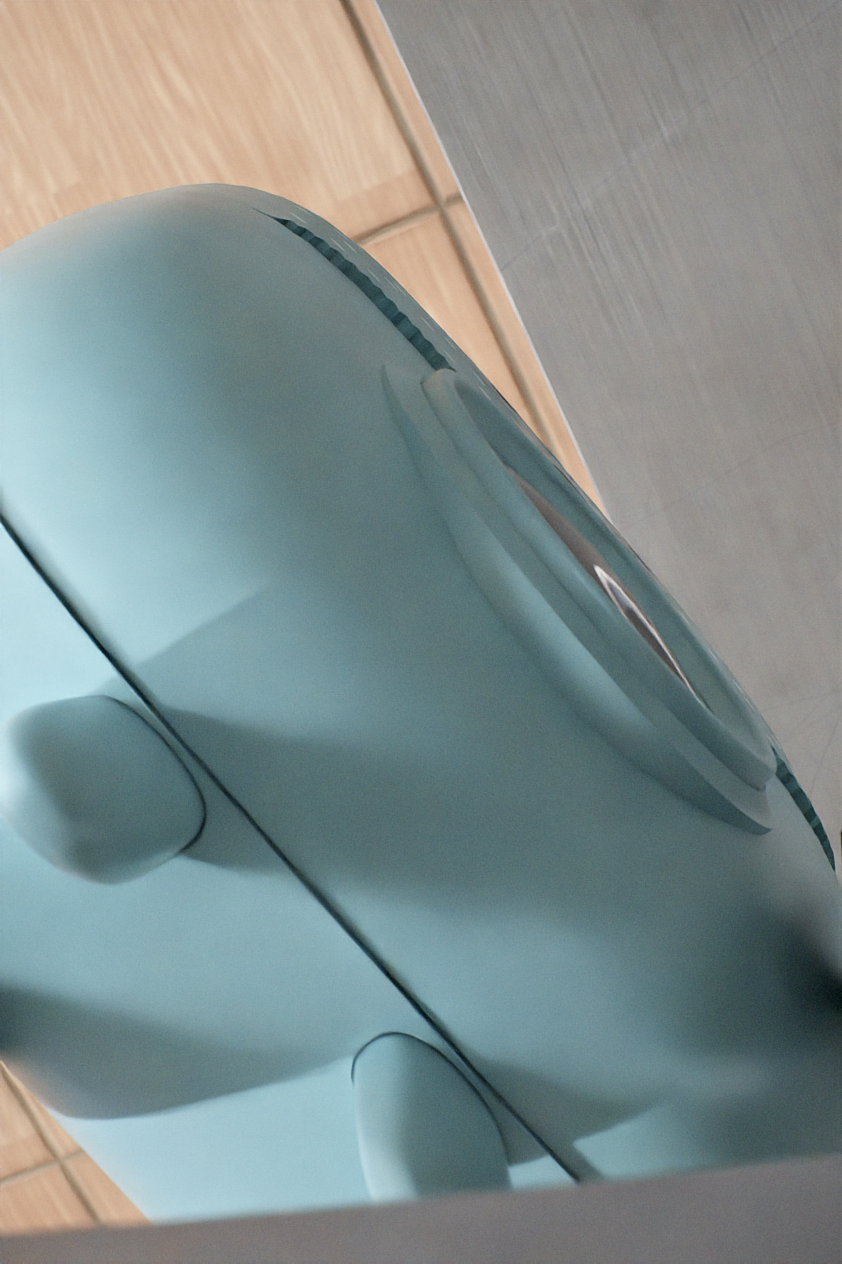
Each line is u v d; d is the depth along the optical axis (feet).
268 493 0.452
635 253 1.325
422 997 0.454
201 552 0.446
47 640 0.446
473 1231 0.188
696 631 0.674
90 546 0.446
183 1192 0.472
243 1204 0.467
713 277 1.331
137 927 0.453
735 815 0.495
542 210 1.314
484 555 0.474
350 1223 0.192
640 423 1.363
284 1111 0.459
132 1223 0.196
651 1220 0.187
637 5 1.272
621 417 1.361
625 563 0.570
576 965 0.456
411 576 0.461
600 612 0.477
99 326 0.462
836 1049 0.490
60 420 0.451
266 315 0.483
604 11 1.273
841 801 1.458
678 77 1.288
